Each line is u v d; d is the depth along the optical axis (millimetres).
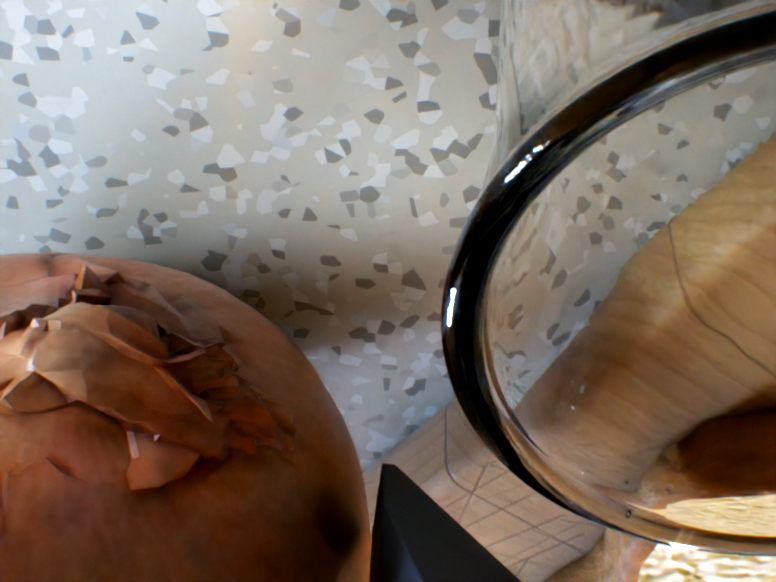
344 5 162
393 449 211
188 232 186
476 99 171
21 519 140
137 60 168
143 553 141
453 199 181
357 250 187
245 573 146
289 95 171
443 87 169
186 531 143
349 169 178
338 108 172
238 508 147
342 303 194
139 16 164
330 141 175
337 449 163
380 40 165
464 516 199
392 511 142
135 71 169
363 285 192
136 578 140
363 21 164
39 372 142
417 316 195
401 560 134
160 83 170
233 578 145
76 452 143
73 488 141
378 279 191
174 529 143
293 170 179
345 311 195
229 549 145
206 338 156
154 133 175
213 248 188
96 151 177
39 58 168
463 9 162
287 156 177
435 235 185
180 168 179
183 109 173
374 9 162
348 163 178
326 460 159
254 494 149
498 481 194
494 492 196
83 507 141
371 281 191
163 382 145
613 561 194
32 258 164
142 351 144
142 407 144
